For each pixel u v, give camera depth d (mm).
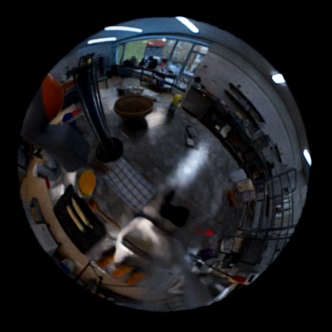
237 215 480
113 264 175
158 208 372
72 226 184
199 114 2143
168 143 536
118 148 394
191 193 448
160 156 483
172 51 1268
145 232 306
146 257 220
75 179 255
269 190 1598
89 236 206
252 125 1519
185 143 580
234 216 468
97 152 350
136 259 230
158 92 2540
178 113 722
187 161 523
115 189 345
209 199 465
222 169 604
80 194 242
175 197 416
